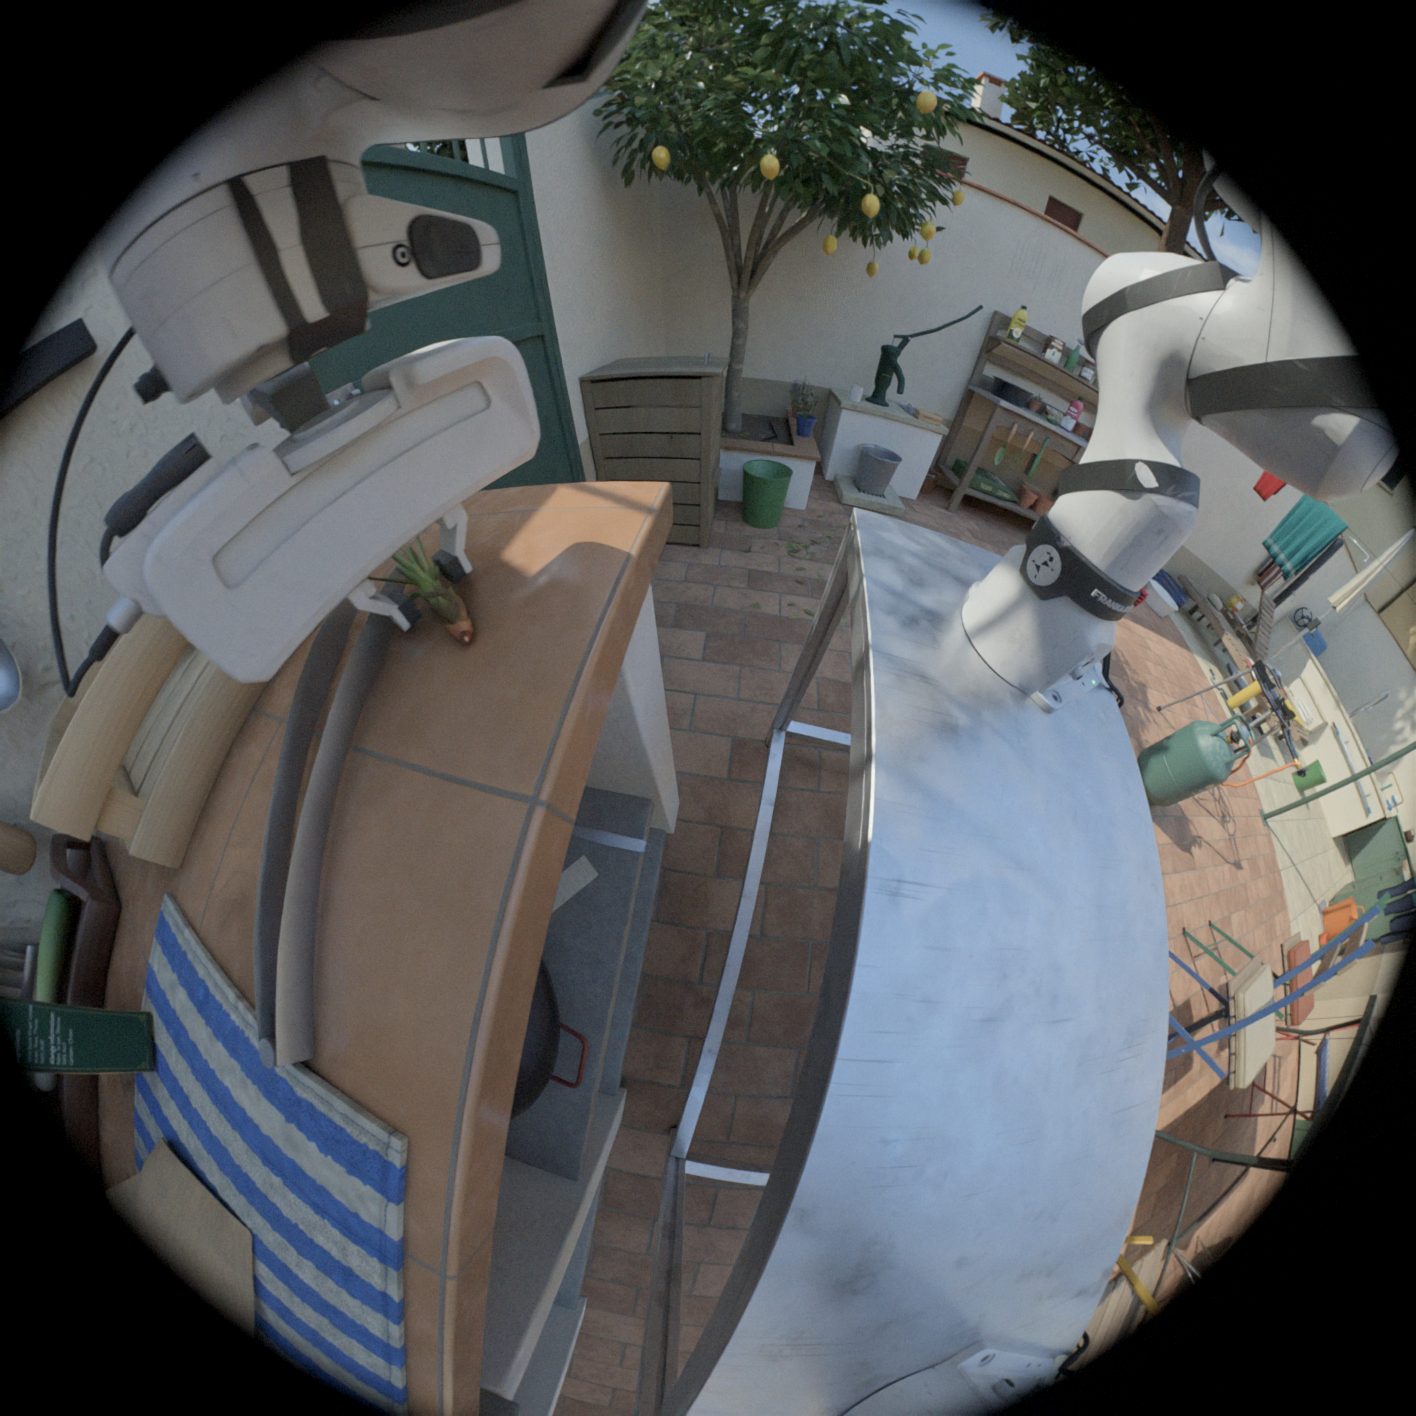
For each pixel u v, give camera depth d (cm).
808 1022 68.7
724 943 80.4
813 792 100.9
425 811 11.8
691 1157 44.3
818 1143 11.6
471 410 11.9
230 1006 5.7
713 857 92.0
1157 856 17.0
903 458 178.6
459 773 12.6
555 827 13.2
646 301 127.3
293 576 8.7
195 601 5.4
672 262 126.3
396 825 11.4
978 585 33.8
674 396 101.2
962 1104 11.4
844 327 145.6
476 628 16.7
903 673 28.1
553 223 48.7
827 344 158.3
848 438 178.4
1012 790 22.2
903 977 16.6
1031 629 23.8
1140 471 10.3
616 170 53.4
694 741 109.8
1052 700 25.4
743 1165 43.1
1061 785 22.0
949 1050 13.6
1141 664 129.4
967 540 178.1
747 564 154.4
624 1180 46.4
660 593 144.5
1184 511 9.1
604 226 68.2
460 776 12.6
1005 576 26.0
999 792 22.2
